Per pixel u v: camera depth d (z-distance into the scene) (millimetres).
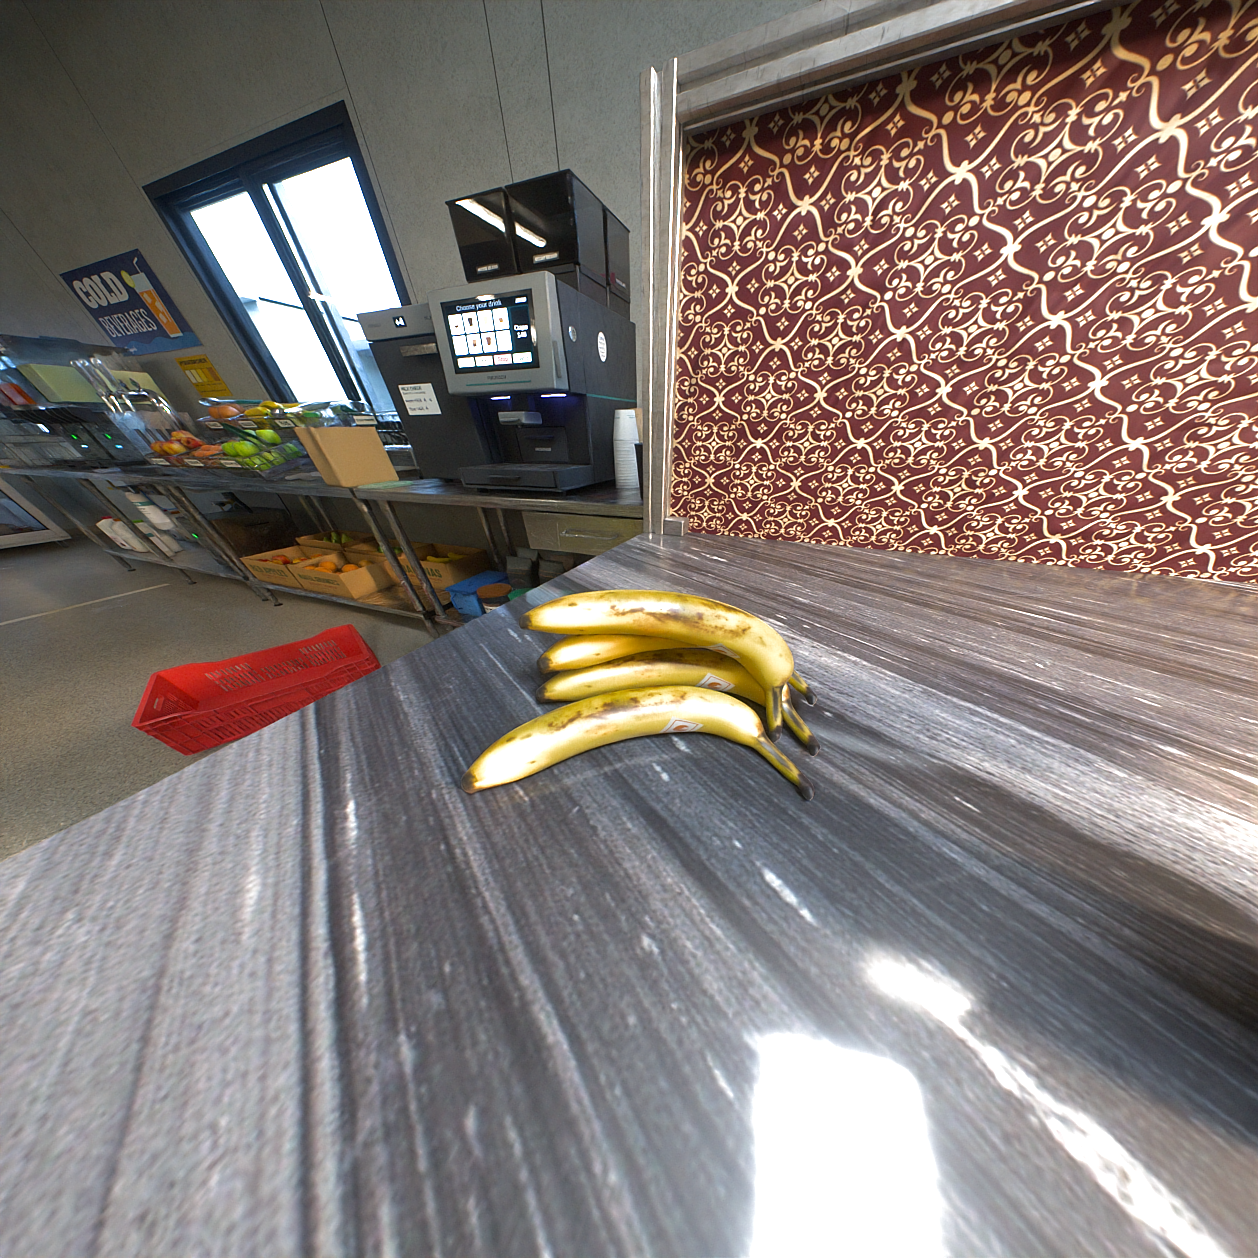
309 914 153
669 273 455
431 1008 127
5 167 1557
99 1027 124
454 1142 103
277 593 2360
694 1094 110
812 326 462
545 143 974
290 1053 119
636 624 214
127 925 150
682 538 673
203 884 163
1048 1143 102
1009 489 490
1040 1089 111
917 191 369
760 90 348
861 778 209
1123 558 491
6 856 897
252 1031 123
